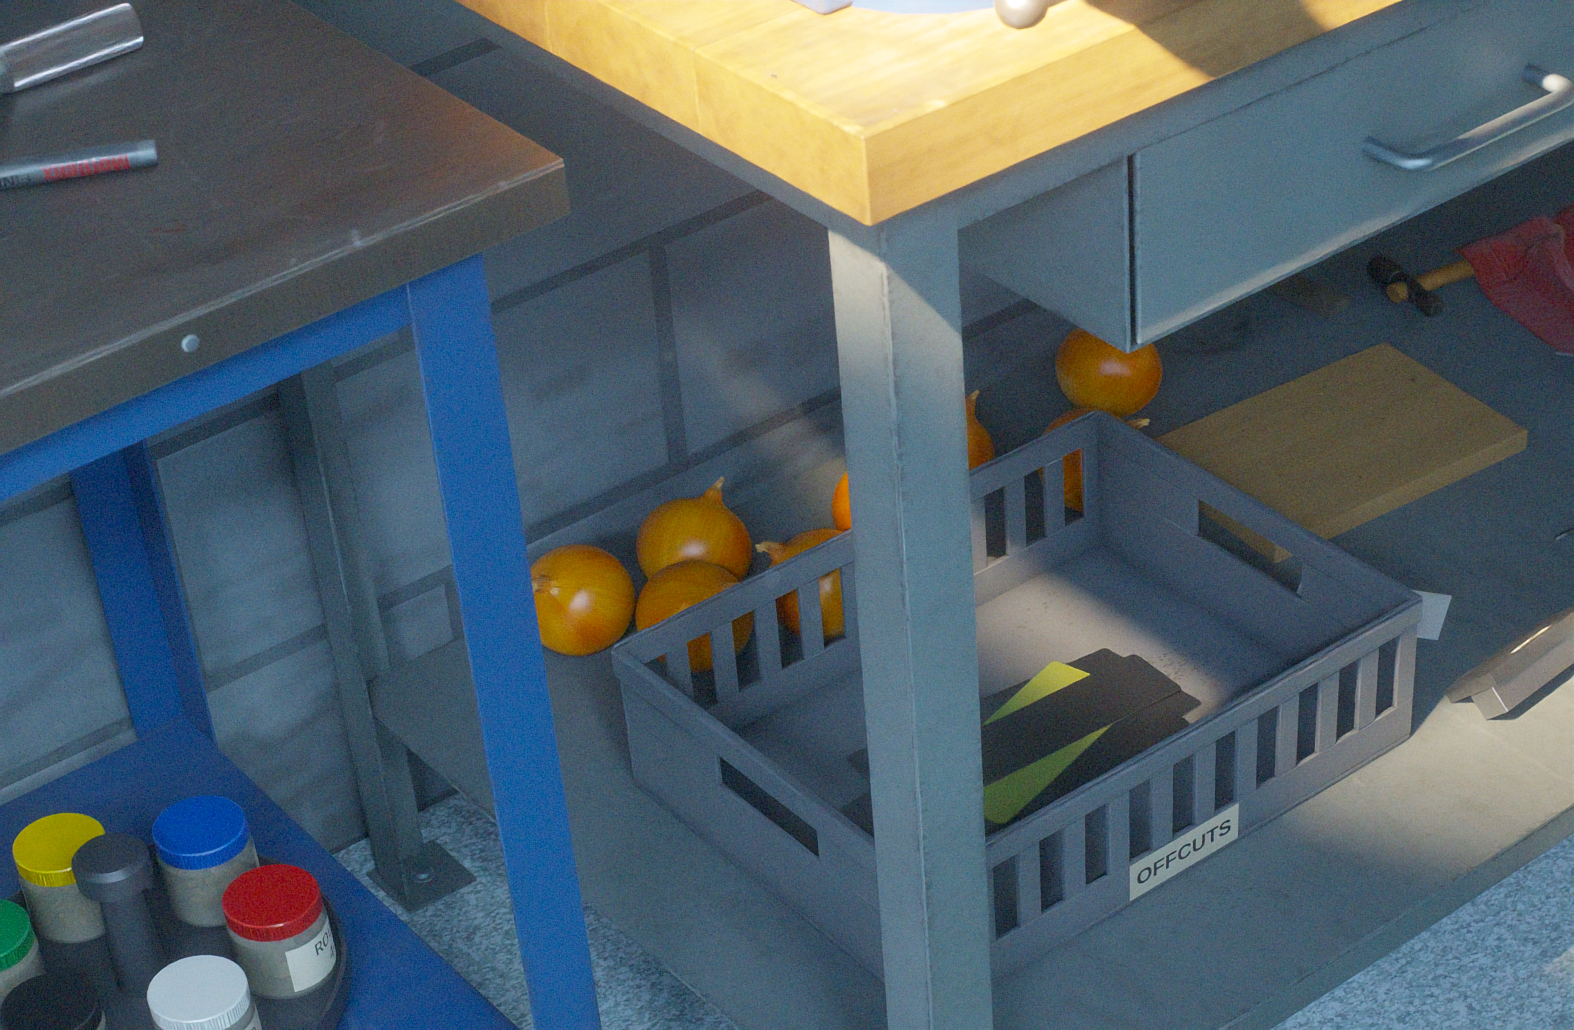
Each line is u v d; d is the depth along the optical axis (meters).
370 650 2.176
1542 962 2.120
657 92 1.409
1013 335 2.494
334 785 2.275
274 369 1.398
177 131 1.451
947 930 1.631
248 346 1.341
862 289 1.402
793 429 2.393
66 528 2.025
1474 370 2.404
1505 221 2.585
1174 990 1.878
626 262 2.214
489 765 1.591
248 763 2.215
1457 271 2.496
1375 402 2.345
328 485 2.085
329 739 2.251
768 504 2.324
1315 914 1.922
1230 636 2.146
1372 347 2.408
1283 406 2.350
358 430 2.138
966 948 1.648
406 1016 1.851
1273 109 1.504
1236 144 1.499
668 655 2.029
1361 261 2.547
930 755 1.554
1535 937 2.141
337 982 1.817
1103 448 2.188
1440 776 2.018
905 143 1.308
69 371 1.291
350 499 2.102
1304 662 1.936
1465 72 1.582
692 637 2.034
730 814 1.971
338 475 2.087
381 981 1.877
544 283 2.179
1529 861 1.986
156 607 2.044
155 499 1.958
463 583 1.522
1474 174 1.626
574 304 2.203
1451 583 2.186
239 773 2.049
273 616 2.168
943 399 1.440
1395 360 2.391
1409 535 2.235
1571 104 1.651
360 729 2.177
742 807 1.952
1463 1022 2.080
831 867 1.889
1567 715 2.058
